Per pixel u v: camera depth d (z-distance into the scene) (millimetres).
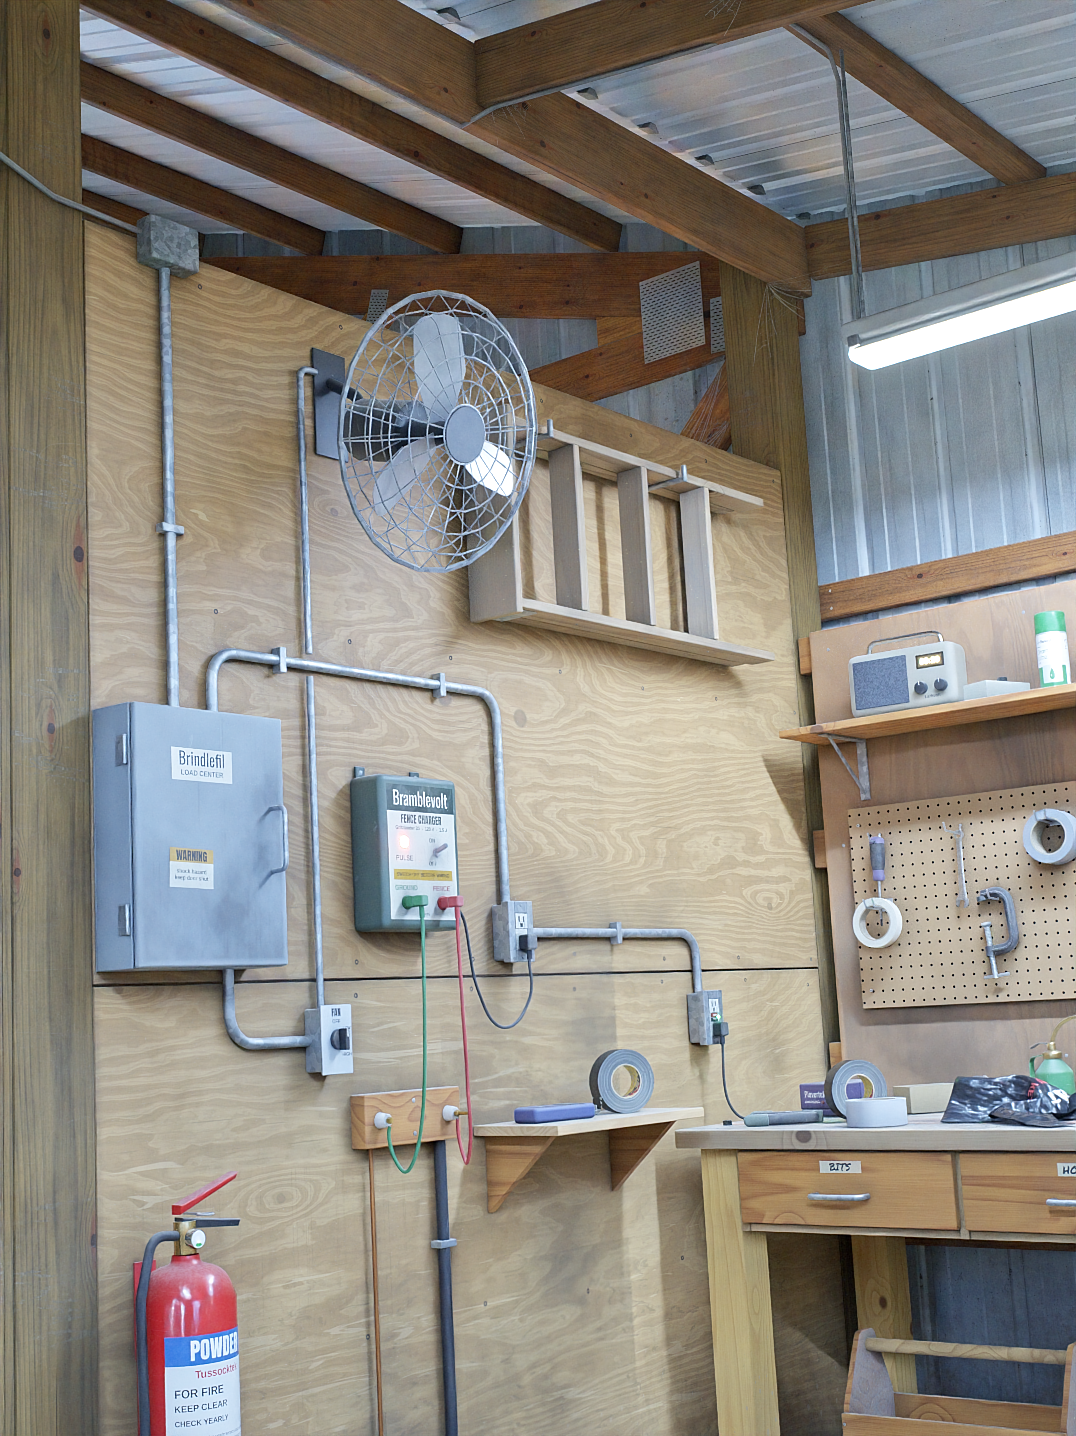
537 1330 3392
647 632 3782
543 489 3772
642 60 3466
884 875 4182
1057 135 4159
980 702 3892
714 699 4151
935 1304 4259
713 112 4148
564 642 3752
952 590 4351
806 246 4706
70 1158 2668
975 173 4404
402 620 3384
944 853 4110
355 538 3319
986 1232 3311
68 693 2782
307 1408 2944
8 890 2656
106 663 2847
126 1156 2745
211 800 2838
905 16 3613
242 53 4086
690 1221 3803
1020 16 3587
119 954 2715
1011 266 4391
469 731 3485
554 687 3706
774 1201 3571
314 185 5092
